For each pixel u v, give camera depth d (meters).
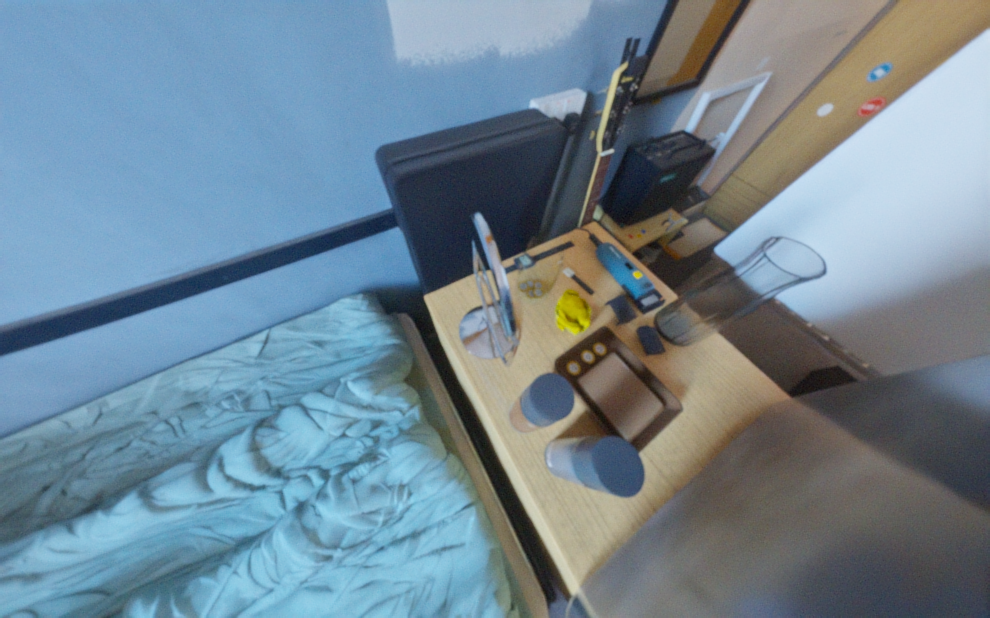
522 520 0.987
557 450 0.311
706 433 0.389
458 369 0.577
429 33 0.414
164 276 0.491
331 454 0.591
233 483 0.495
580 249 0.567
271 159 0.435
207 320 0.603
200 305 0.567
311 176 0.483
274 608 0.509
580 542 0.320
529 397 0.238
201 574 0.492
